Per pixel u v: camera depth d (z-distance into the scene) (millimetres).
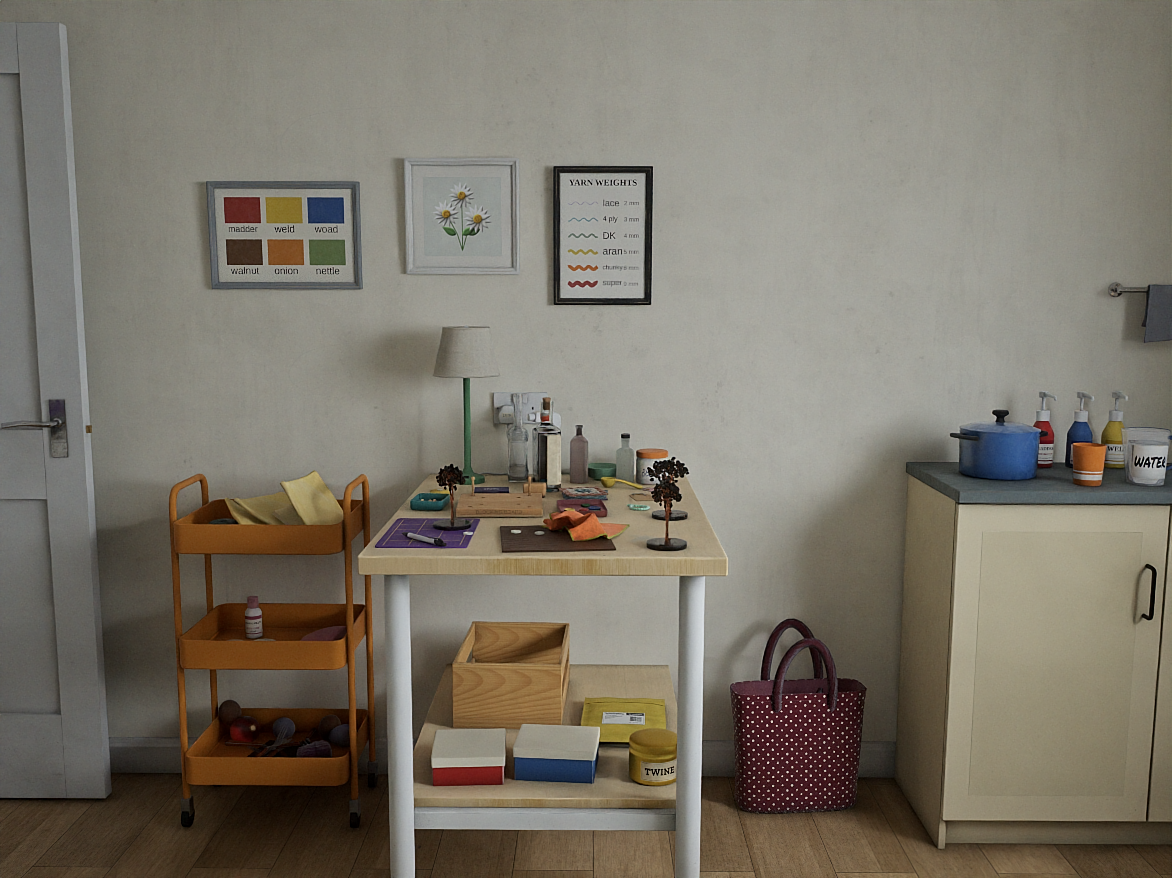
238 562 3078
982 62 2875
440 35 2879
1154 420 2999
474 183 2916
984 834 2755
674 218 2937
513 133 2911
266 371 3004
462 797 2291
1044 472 2827
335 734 2976
